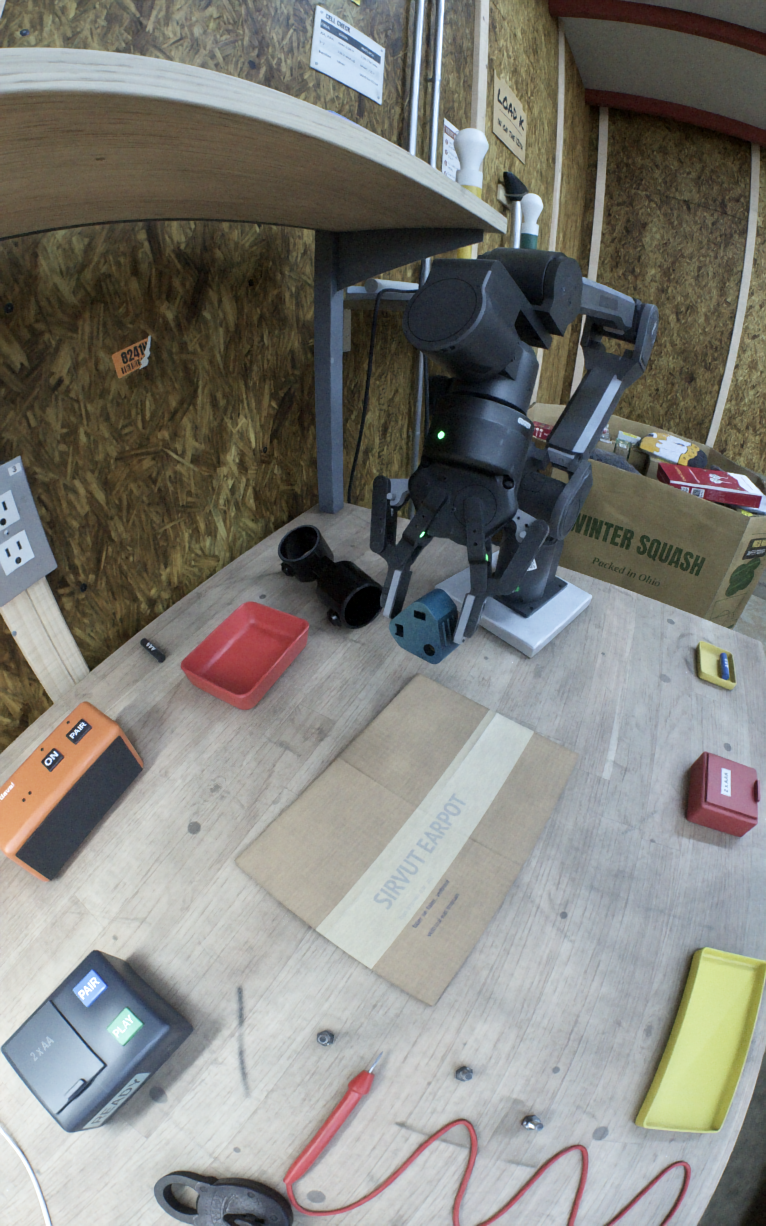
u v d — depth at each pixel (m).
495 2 0.369
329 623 0.512
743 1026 0.164
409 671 0.461
